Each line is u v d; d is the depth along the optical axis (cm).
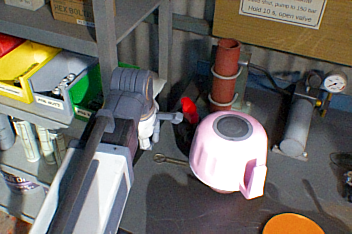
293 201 96.9
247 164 83.5
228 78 108.5
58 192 48.0
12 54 135.6
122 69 65.6
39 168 155.4
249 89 133.5
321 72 128.2
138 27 146.3
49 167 156.0
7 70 135.3
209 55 140.9
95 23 91.7
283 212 94.3
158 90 138.4
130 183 57.0
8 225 191.4
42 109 128.5
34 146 154.2
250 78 131.7
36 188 188.6
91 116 57.6
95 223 45.2
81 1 99.1
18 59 139.0
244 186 85.1
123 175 51.5
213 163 84.6
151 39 147.5
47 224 45.1
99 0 87.2
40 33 100.7
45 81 131.2
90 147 49.1
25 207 183.3
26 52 141.9
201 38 139.9
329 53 113.8
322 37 111.7
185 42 143.3
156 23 136.7
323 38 111.8
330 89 114.1
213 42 137.2
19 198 187.2
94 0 87.7
